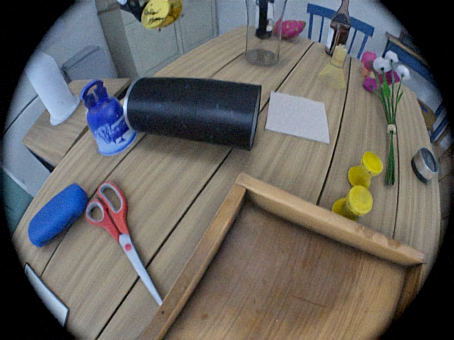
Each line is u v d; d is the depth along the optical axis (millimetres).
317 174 296
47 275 196
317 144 328
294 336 163
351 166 302
